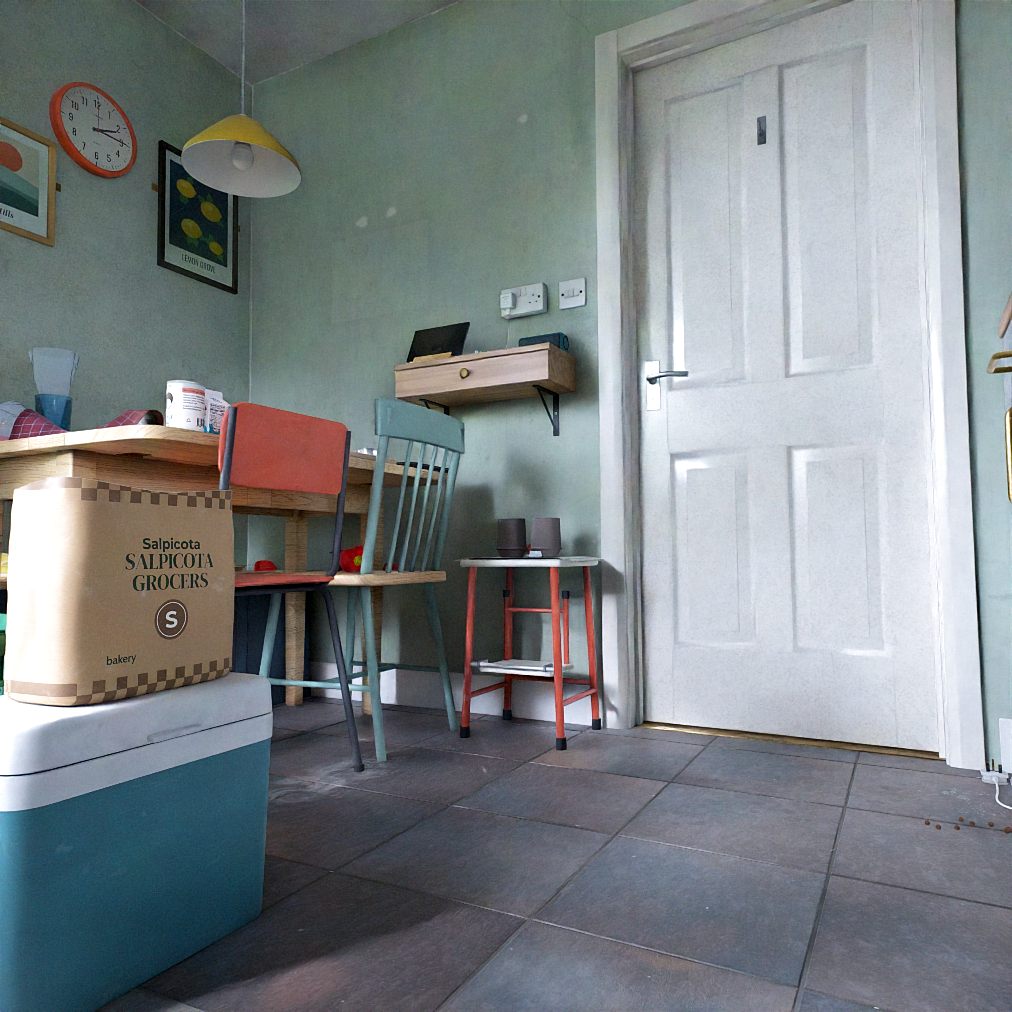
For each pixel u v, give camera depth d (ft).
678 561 7.285
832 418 6.670
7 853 2.583
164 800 3.050
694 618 7.155
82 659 2.905
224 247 9.385
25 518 3.016
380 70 8.942
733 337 7.129
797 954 3.146
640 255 7.584
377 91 8.948
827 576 6.632
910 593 6.320
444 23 8.541
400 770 5.800
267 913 3.530
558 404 7.620
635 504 7.356
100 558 2.964
